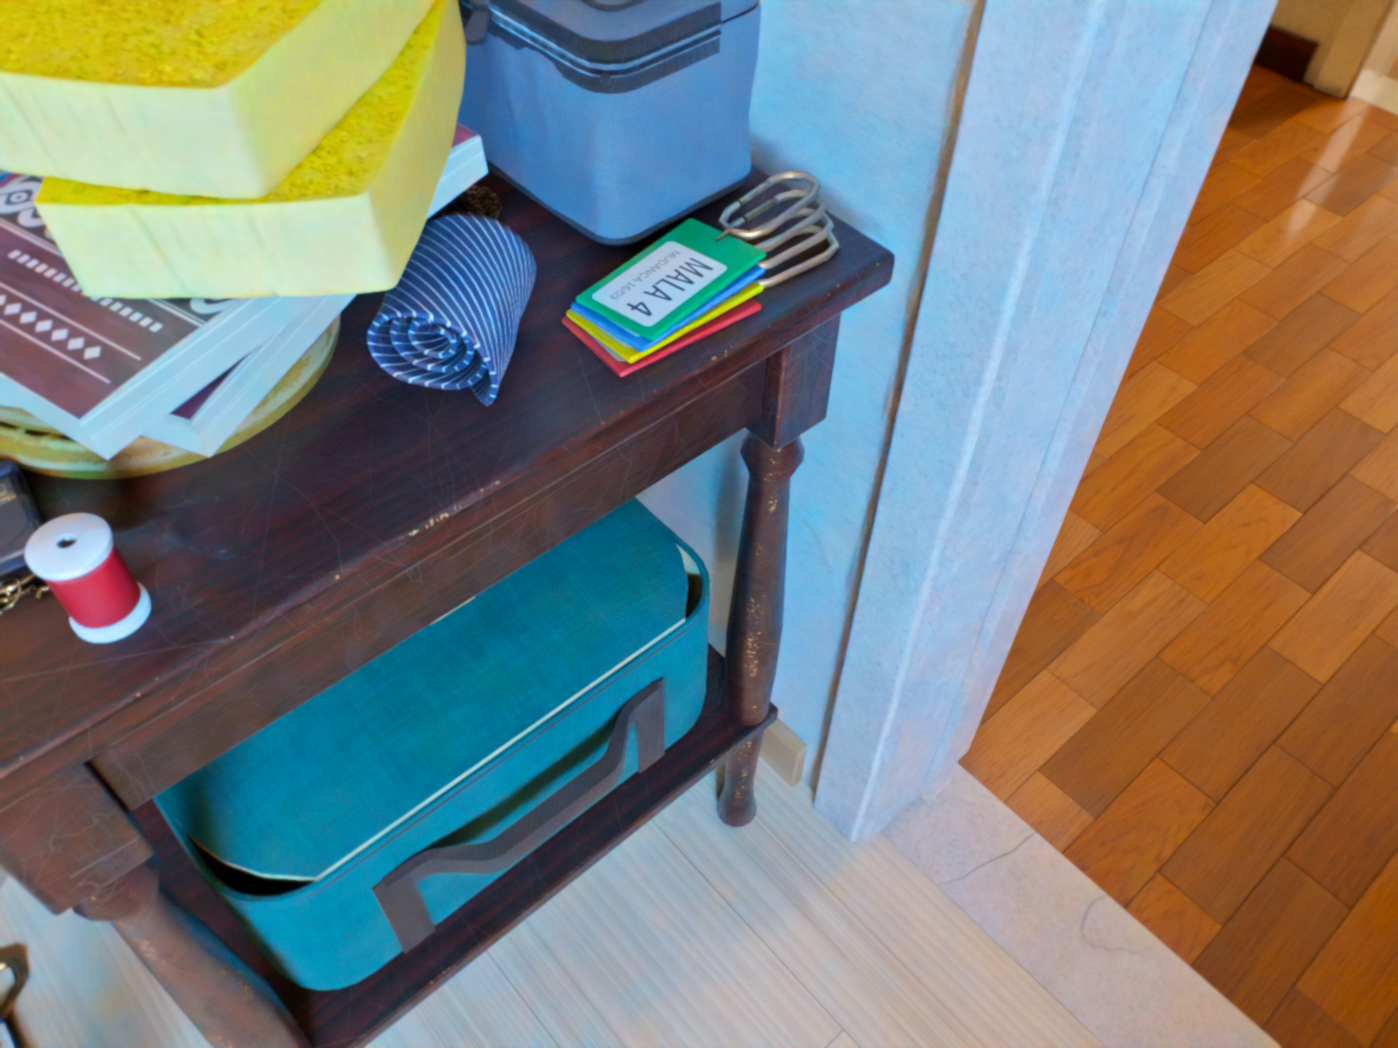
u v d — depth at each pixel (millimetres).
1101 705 1178
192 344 382
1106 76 485
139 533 452
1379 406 1486
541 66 525
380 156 374
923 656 830
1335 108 1988
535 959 996
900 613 802
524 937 1009
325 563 444
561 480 555
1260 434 1448
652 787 888
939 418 663
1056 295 591
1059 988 988
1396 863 1071
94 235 371
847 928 1020
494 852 703
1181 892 1048
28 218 424
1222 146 1899
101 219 366
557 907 1027
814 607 920
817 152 646
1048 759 1138
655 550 799
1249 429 1453
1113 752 1143
